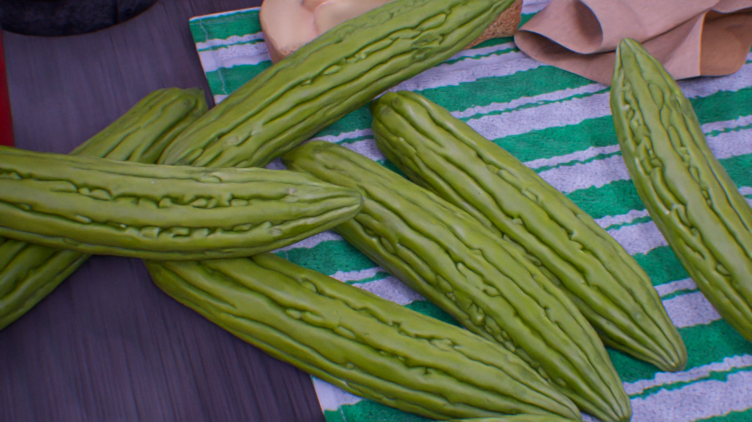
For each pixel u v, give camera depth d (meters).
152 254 0.576
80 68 0.744
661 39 0.748
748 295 0.567
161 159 0.642
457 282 0.573
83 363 0.592
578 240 0.587
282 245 0.568
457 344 0.545
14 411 0.574
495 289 0.568
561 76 0.727
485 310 0.567
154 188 0.568
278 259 0.580
